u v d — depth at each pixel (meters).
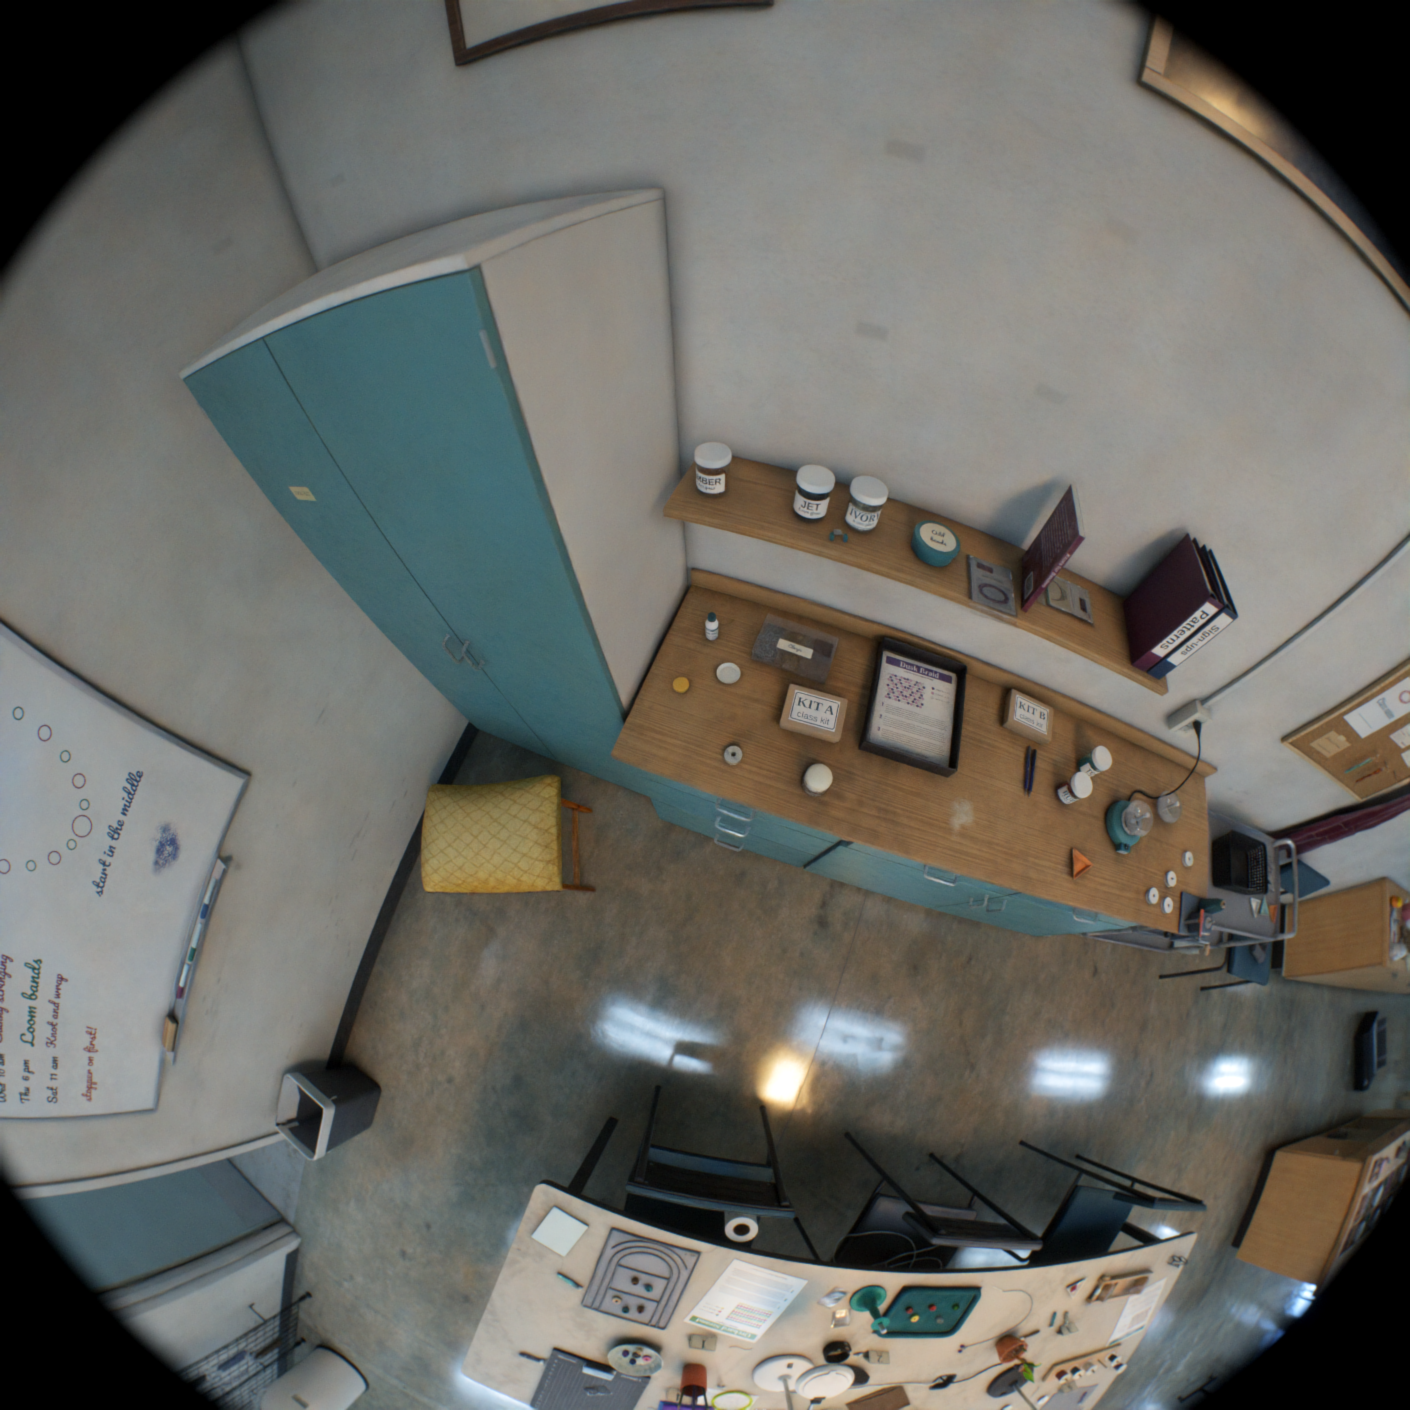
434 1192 1.210
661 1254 0.707
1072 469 0.607
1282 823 0.980
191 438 0.518
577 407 0.538
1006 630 1.015
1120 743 1.098
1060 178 0.232
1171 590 0.586
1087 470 0.592
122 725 0.539
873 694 1.114
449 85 0.236
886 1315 0.567
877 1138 1.363
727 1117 1.434
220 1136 0.708
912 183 0.333
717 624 1.189
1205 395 0.356
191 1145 0.571
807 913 1.766
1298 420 0.260
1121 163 0.164
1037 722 1.088
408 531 0.717
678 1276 0.672
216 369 0.394
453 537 0.693
